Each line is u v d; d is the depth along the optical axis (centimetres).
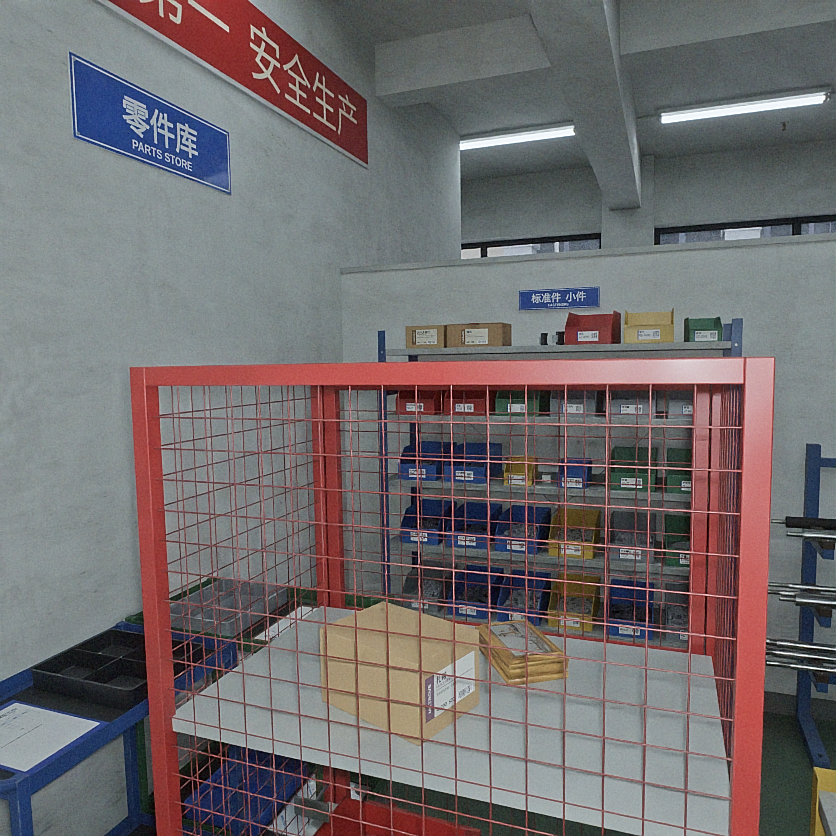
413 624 113.6
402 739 101.8
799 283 294.6
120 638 209.1
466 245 757.0
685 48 355.0
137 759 227.2
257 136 296.0
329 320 361.9
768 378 72.0
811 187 613.3
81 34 206.5
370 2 361.7
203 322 263.8
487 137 572.9
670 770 92.8
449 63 395.3
